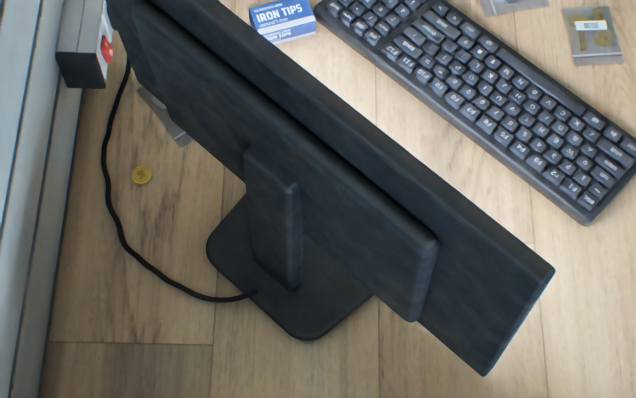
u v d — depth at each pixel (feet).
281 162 2.673
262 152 2.738
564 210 3.662
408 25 3.972
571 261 3.589
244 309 3.476
